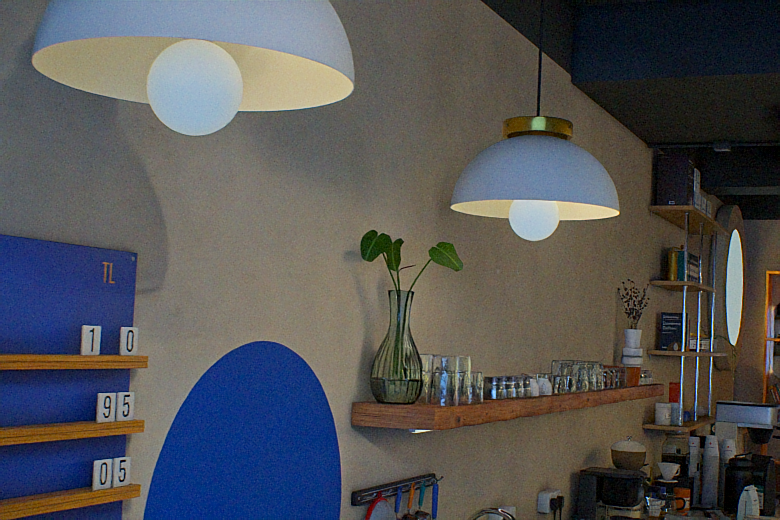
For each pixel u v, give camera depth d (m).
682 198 6.084
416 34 3.238
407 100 3.189
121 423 1.961
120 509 2.034
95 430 1.898
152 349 2.136
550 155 2.603
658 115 5.276
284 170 2.573
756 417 6.409
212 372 2.320
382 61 3.035
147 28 1.247
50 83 1.868
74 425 1.851
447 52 3.455
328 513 2.795
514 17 4.026
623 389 4.680
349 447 2.895
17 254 1.788
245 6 1.274
